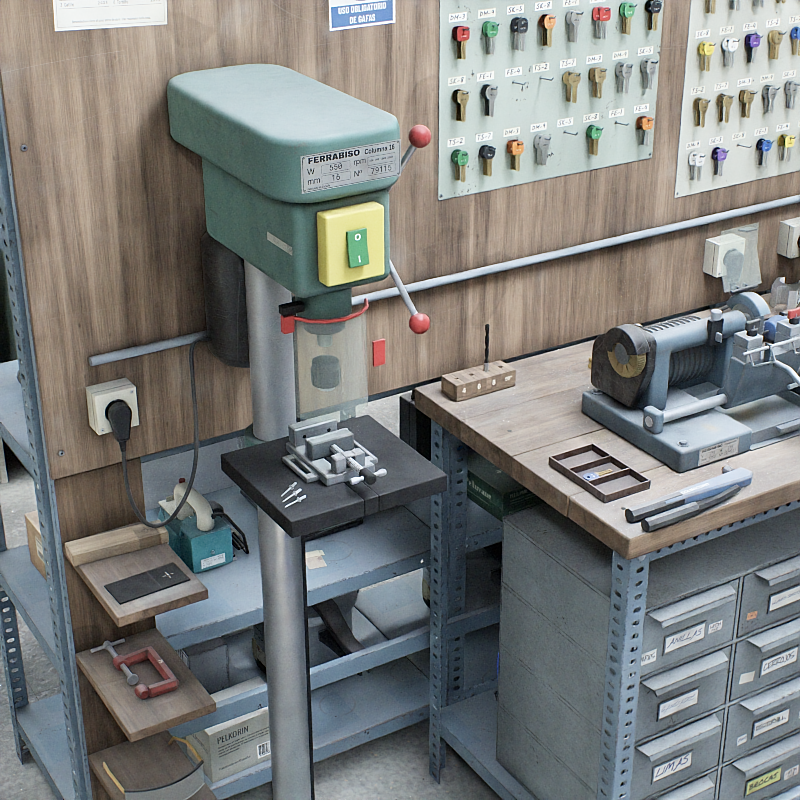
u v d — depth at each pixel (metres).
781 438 2.496
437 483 2.177
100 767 2.599
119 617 2.243
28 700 3.314
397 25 2.379
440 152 2.517
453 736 2.955
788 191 3.004
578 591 2.483
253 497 2.162
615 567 2.315
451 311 2.663
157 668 2.472
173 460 3.083
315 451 2.178
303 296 2.005
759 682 2.622
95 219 2.234
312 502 2.108
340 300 2.072
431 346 2.670
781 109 2.903
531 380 2.710
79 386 2.327
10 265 2.255
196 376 2.433
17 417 2.579
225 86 2.129
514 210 2.651
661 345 2.440
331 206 1.968
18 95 2.100
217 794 2.886
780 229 3.031
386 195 2.010
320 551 2.932
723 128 2.841
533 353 2.879
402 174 2.494
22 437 2.511
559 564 2.515
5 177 2.188
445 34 2.432
